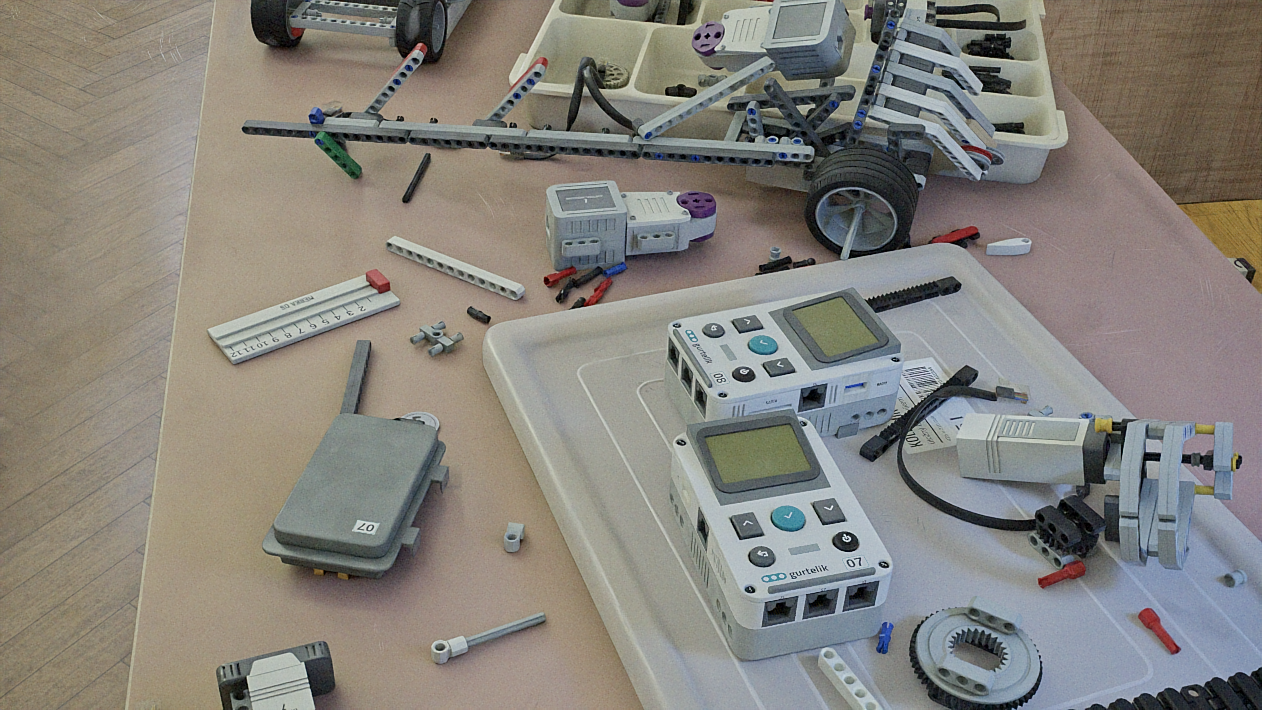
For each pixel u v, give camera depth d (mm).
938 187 995
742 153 910
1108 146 1054
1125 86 1540
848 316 763
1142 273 916
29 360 1952
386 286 856
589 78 978
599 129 1028
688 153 914
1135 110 1561
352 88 1081
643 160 1009
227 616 652
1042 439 704
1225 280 913
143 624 646
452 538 698
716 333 751
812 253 920
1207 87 1560
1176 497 613
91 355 1966
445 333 834
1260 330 869
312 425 763
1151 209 982
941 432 761
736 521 636
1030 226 957
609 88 1089
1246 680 619
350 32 1103
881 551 627
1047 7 1463
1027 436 708
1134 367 834
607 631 654
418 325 839
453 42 1153
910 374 801
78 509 1722
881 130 991
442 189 966
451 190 966
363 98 1069
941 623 631
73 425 1846
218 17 1174
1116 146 1054
